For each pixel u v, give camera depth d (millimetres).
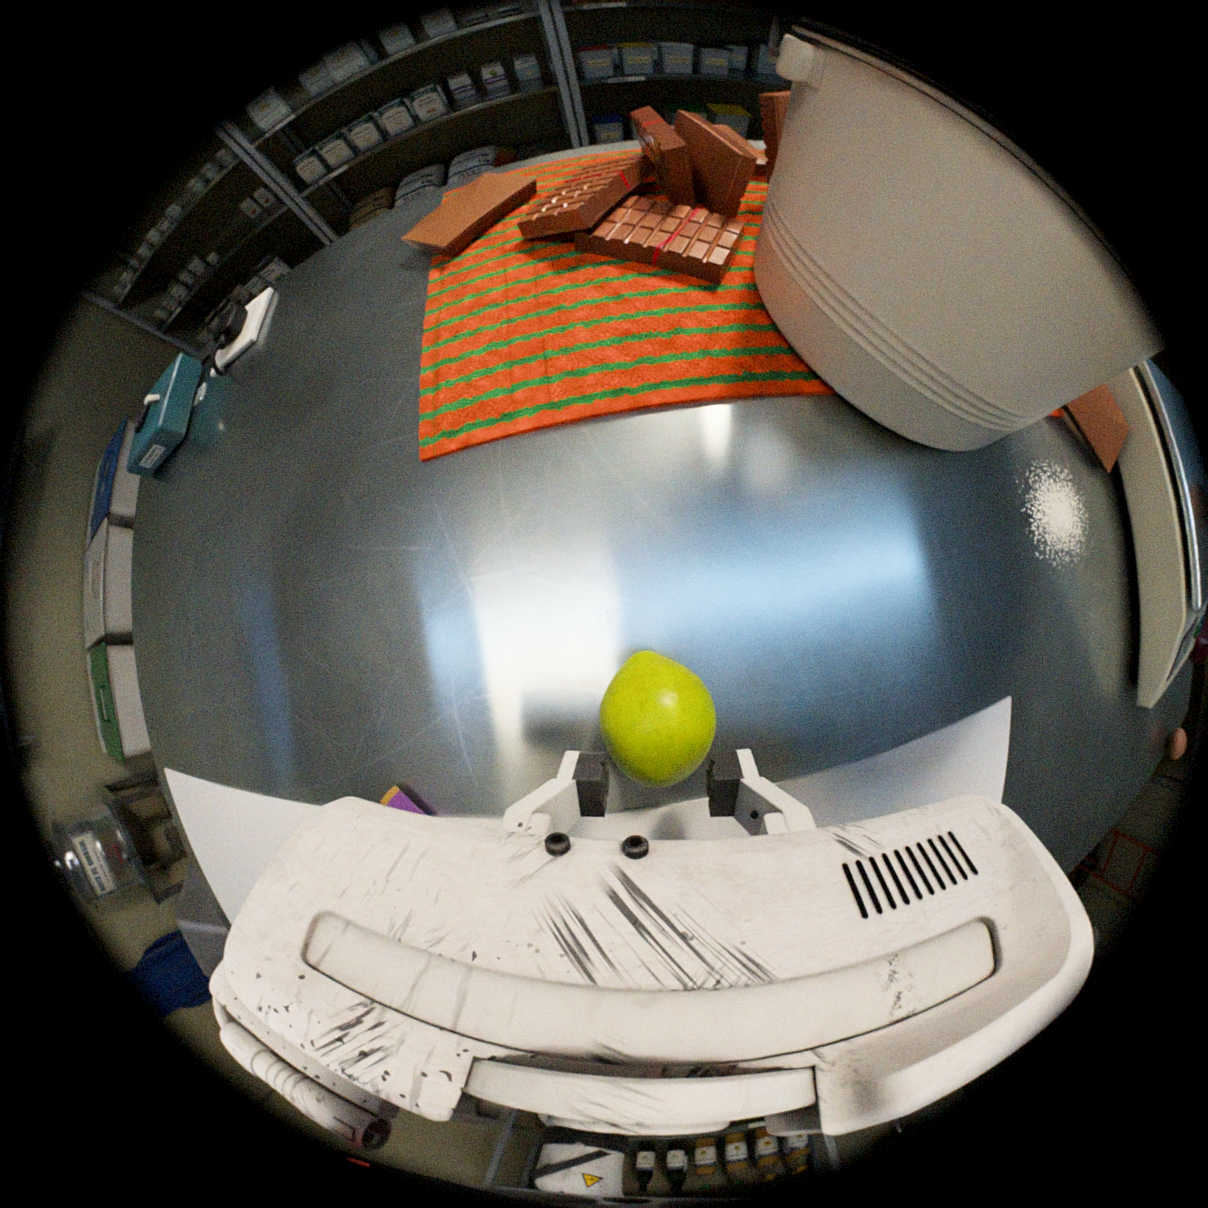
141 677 240
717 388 175
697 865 70
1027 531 155
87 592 569
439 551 192
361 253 212
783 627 173
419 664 192
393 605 194
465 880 68
